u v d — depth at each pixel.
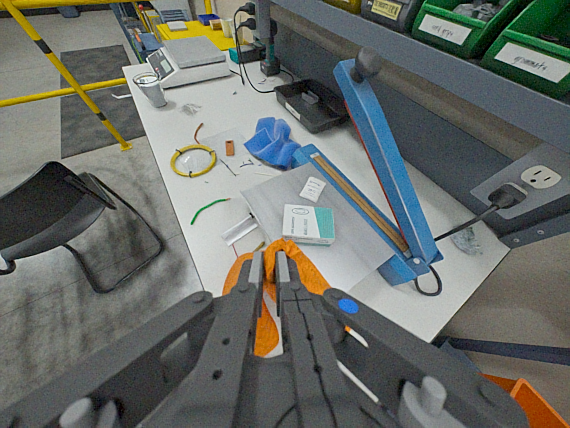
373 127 0.307
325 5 0.402
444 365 0.053
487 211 0.274
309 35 0.827
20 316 1.066
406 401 0.051
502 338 0.673
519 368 0.666
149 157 1.795
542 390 0.630
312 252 0.364
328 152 0.637
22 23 1.056
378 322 0.068
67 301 1.121
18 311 1.078
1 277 1.167
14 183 1.546
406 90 0.598
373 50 0.277
